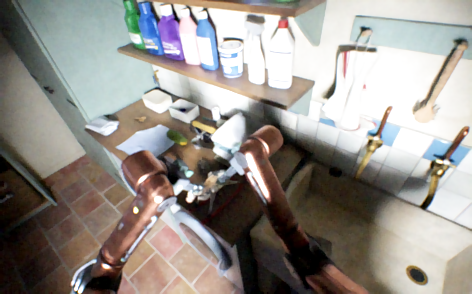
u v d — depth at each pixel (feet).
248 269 4.082
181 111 5.291
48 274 5.825
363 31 2.528
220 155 3.934
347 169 3.773
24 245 6.453
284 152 4.136
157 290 5.366
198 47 3.678
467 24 2.059
